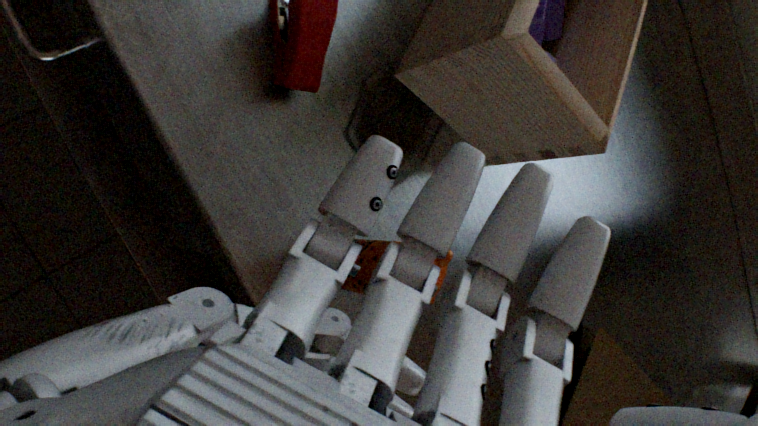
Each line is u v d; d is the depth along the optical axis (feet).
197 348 0.368
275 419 0.182
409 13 1.253
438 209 0.422
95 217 3.414
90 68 1.182
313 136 1.095
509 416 0.364
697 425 0.289
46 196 3.238
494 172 1.412
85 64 1.203
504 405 0.381
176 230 1.351
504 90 1.087
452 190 0.428
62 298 3.283
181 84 0.938
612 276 1.752
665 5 2.065
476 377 0.362
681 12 2.158
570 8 1.457
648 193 1.913
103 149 2.875
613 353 1.619
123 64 0.880
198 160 0.955
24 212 3.159
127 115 1.126
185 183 0.945
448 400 0.338
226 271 1.044
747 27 2.056
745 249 2.484
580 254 0.432
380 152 0.412
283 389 0.208
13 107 3.125
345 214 0.397
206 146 0.964
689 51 2.186
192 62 0.950
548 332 0.420
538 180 0.449
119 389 0.308
